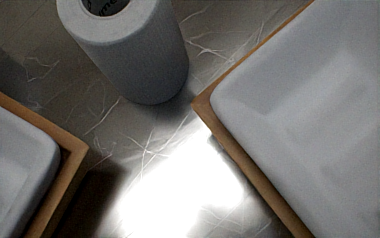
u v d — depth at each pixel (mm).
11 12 267
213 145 226
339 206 187
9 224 179
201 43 243
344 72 202
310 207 164
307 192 172
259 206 215
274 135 194
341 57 204
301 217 164
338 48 203
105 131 237
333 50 202
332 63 204
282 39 183
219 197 219
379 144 190
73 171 196
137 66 188
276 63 187
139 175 228
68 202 219
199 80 237
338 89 198
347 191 189
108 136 236
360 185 189
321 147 196
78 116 242
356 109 198
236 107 184
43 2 266
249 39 239
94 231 224
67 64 252
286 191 166
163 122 234
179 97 236
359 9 189
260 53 183
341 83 199
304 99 203
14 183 212
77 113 243
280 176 168
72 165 197
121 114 239
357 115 197
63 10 173
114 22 168
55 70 252
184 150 228
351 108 198
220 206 218
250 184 218
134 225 222
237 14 244
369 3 184
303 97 203
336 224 170
